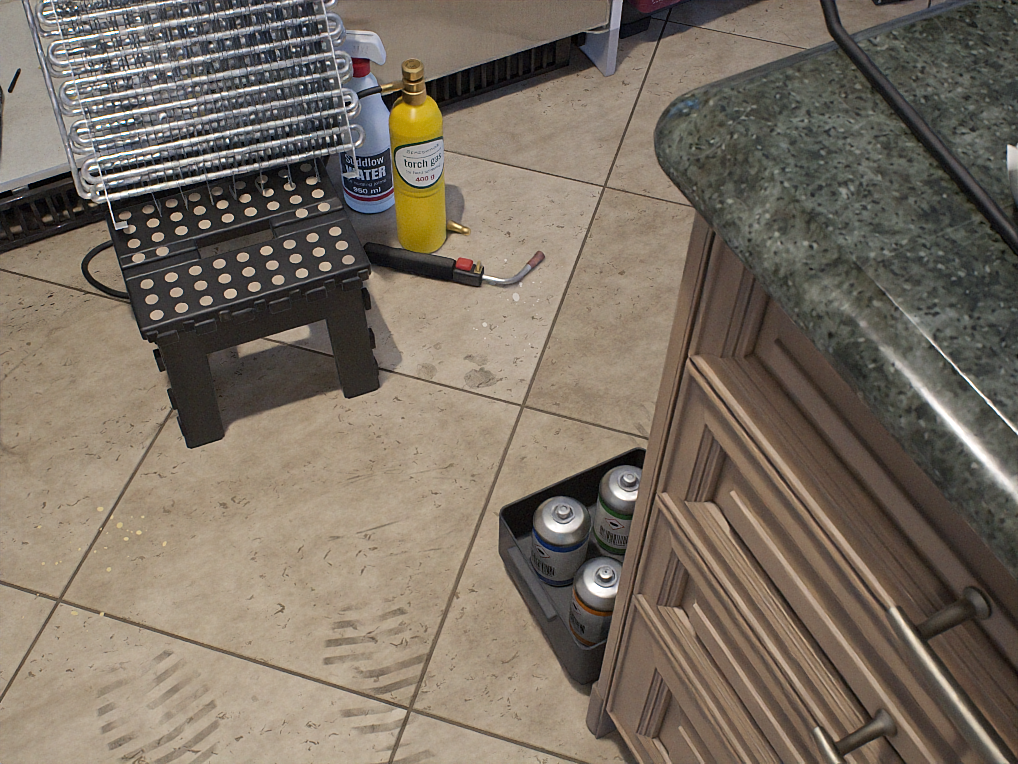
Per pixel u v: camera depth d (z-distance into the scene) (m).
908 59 0.652
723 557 0.841
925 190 0.590
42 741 1.336
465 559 1.487
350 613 1.438
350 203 1.837
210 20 1.400
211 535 1.499
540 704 1.373
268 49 1.433
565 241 1.816
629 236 1.825
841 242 0.568
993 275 0.556
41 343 1.679
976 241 0.569
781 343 0.668
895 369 0.538
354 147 1.498
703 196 0.616
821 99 0.630
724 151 0.617
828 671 0.773
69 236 1.804
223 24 1.435
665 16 2.159
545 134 1.961
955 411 0.521
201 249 1.793
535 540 1.367
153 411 1.612
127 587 1.453
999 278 0.555
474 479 1.556
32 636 1.413
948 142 0.612
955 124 0.620
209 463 1.563
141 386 1.637
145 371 1.652
